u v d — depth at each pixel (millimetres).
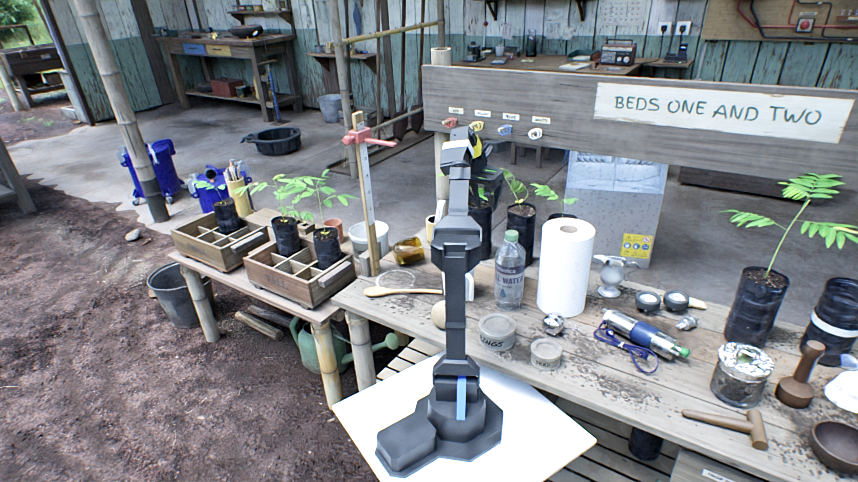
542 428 1100
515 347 1196
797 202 3135
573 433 1084
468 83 1430
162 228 3308
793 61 3205
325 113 5329
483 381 1234
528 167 3927
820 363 1089
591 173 2631
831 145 1023
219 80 5980
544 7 3928
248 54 5263
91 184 4117
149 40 6107
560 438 1074
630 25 3634
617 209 2464
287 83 5948
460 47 4477
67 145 5177
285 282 1645
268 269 1670
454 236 1002
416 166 4084
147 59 6141
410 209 3362
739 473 951
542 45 4117
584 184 2553
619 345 1151
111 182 4134
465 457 1036
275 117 5748
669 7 3456
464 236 1000
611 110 1239
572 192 2493
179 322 2325
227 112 6087
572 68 3413
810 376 971
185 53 5876
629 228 2493
